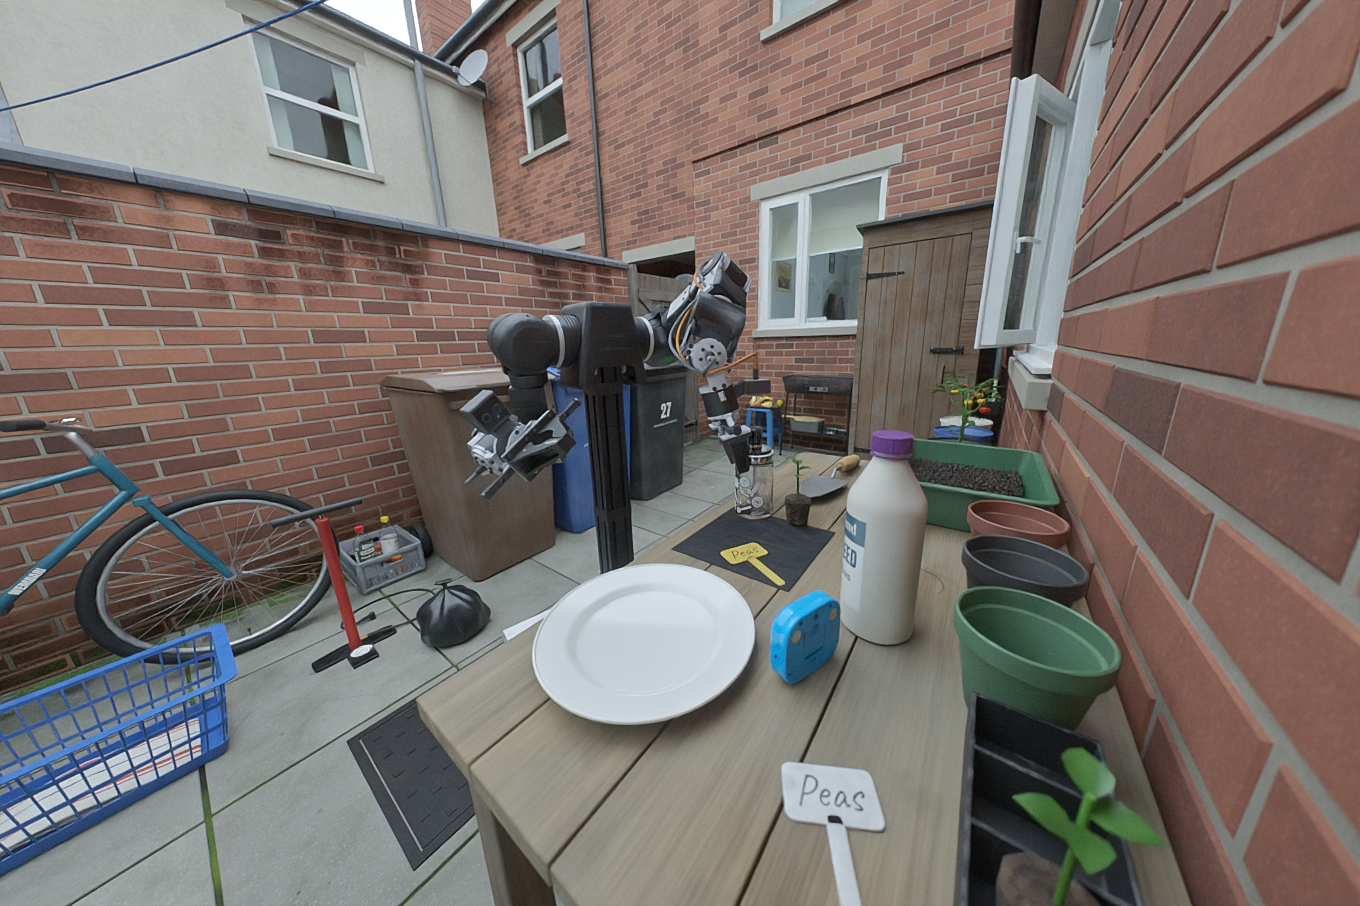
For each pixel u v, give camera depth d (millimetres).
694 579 483
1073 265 882
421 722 1257
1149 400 377
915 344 2864
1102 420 521
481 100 6322
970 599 345
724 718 324
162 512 1405
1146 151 492
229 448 1763
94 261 1445
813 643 357
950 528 631
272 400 1850
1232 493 238
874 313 2980
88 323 1451
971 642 299
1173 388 333
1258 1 290
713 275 700
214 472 1735
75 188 1399
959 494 599
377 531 2218
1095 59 1224
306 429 1955
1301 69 232
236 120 4380
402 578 2042
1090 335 638
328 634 1663
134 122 3879
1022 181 1427
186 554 1699
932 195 3196
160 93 3976
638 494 2977
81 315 1437
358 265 2039
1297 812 167
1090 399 580
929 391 2873
